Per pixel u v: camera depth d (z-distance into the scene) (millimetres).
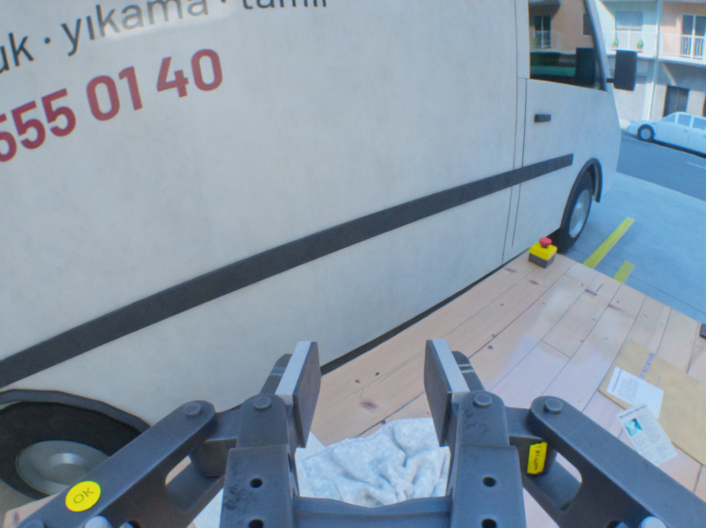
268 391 90
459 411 70
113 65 460
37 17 322
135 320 700
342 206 920
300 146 775
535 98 1212
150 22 458
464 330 710
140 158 578
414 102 893
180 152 623
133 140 553
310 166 814
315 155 807
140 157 577
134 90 508
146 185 609
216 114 630
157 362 790
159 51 499
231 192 730
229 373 946
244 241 802
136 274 672
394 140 917
